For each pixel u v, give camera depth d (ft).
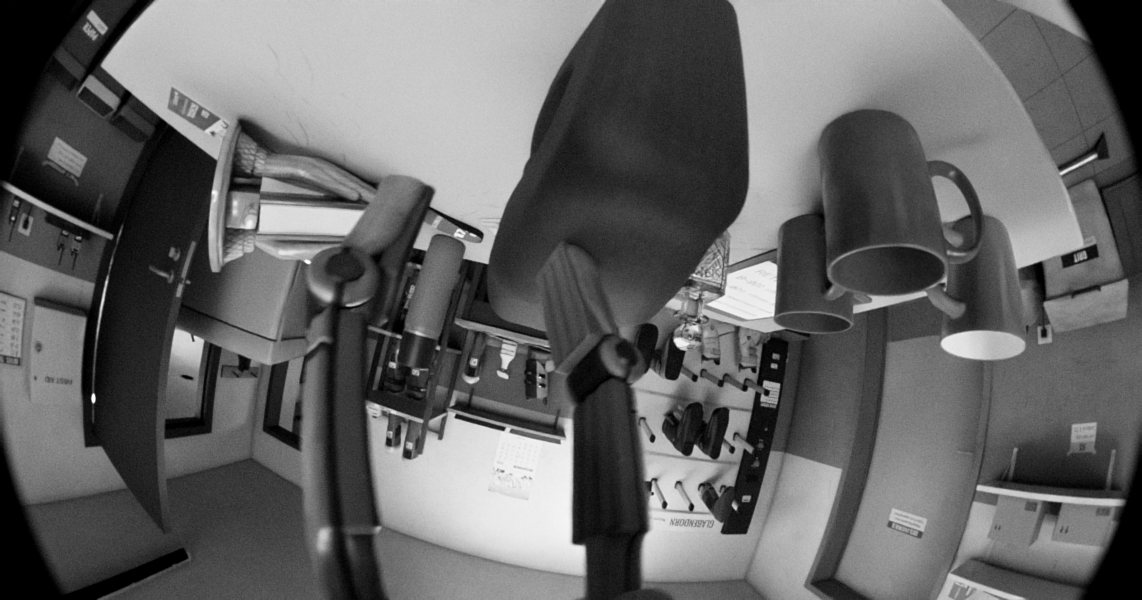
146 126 1.662
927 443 4.023
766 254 1.190
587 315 0.248
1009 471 1.721
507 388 7.448
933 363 4.387
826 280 0.791
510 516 6.961
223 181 0.745
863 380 5.719
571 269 0.282
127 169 1.887
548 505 7.085
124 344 1.887
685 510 6.846
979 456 2.400
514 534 6.890
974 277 0.460
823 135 0.550
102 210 1.564
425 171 1.189
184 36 0.317
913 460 4.235
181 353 10.980
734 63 0.326
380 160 1.139
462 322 5.859
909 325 5.245
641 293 0.407
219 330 3.510
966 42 0.166
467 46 0.576
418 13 0.480
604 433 0.188
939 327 4.373
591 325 0.242
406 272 7.019
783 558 6.096
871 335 5.900
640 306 0.433
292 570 3.610
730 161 0.293
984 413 2.547
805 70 0.432
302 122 0.883
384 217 0.187
